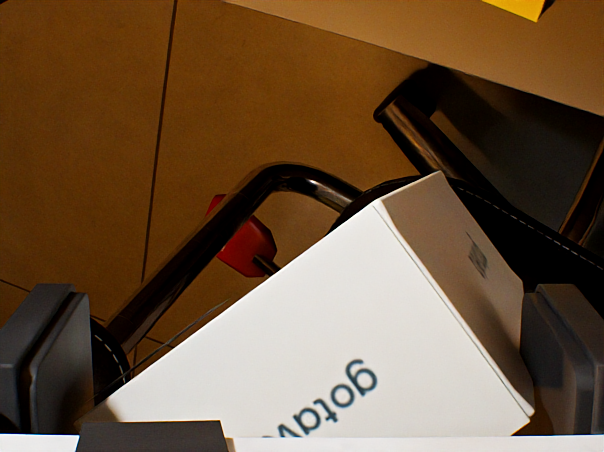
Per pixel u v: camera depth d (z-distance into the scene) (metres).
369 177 1.318
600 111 0.521
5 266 1.568
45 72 1.408
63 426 0.153
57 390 0.150
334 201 0.864
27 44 1.399
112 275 1.508
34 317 0.154
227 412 0.152
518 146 1.240
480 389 0.147
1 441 0.102
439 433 0.148
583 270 0.753
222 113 1.347
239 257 0.966
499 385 0.146
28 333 0.147
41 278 1.554
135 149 1.410
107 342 0.577
